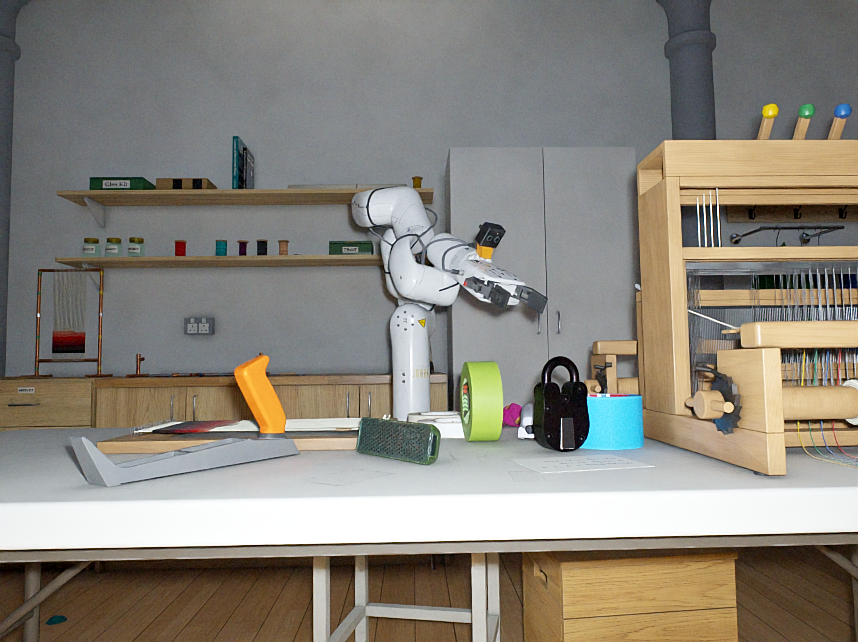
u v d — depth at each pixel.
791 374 1.103
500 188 3.022
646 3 3.582
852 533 0.681
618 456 0.846
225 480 0.711
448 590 2.417
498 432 0.998
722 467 0.752
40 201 3.413
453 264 1.242
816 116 3.562
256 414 0.875
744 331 0.720
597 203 3.029
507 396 2.953
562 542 0.672
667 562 1.383
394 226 1.438
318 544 0.665
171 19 3.503
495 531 0.613
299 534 0.608
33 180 3.420
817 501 0.623
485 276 1.143
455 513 0.613
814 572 2.559
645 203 1.020
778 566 2.639
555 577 1.402
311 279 3.422
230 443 0.812
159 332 3.380
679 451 0.889
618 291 3.002
